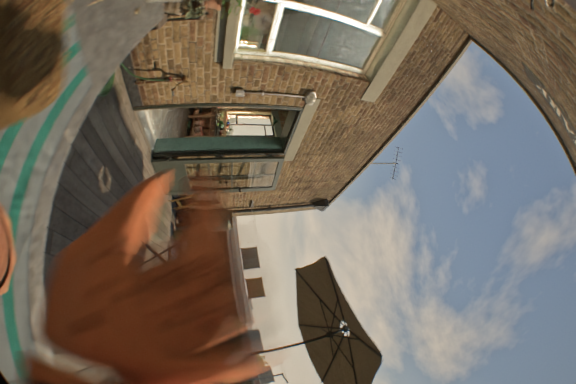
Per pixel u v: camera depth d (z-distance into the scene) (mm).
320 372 2015
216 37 1432
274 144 3246
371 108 2662
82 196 900
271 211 5361
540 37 206
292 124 2738
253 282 3854
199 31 1336
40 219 111
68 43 122
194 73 1686
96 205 1081
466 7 685
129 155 1753
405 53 1863
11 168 61
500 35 610
